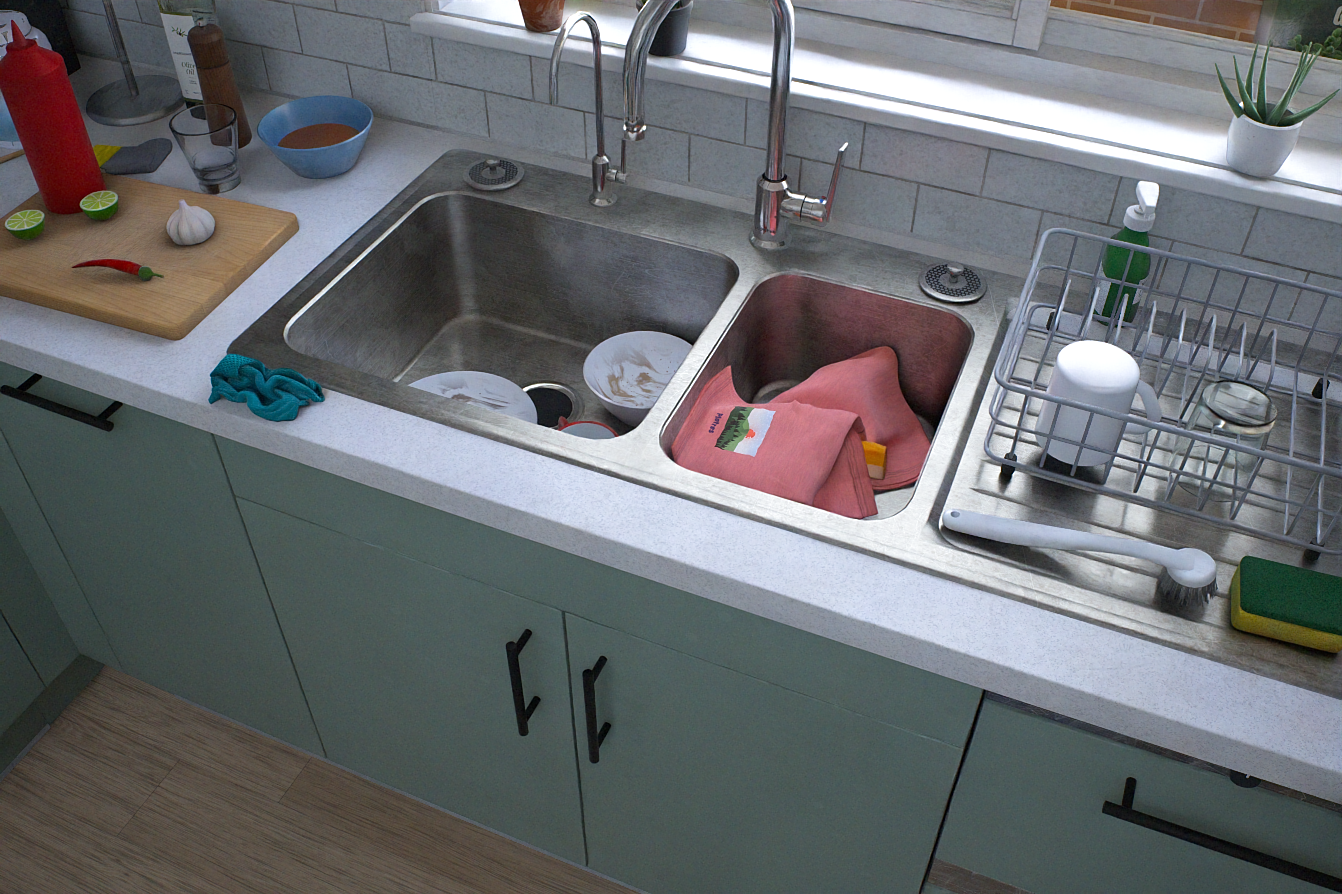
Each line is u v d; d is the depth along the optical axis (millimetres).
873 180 1460
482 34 1527
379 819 1895
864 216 1497
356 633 1505
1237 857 1033
